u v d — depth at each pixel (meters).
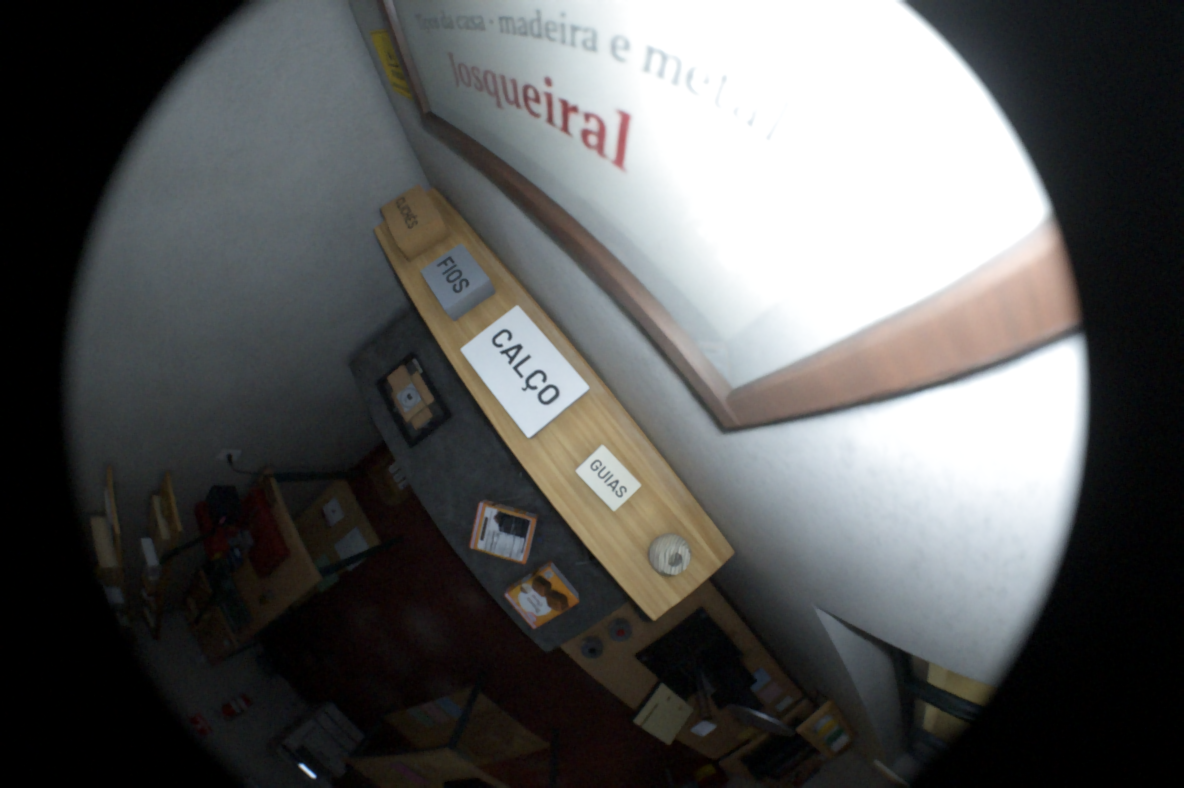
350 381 1.104
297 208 0.429
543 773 1.259
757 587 0.478
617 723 1.422
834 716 0.367
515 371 0.494
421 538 1.716
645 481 0.491
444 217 0.597
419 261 0.573
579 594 0.844
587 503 0.484
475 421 0.948
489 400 0.515
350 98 0.305
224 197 0.243
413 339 1.002
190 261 0.252
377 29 0.149
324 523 1.521
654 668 0.862
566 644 0.908
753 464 0.238
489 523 0.830
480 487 0.909
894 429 0.088
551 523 0.890
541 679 1.522
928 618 0.073
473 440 0.937
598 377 0.524
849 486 0.134
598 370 0.504
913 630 0.089
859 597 0.160
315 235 0.528
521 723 1.417
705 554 0.465
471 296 0.513
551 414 0.481
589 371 0.526
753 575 0.453
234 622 0.701
